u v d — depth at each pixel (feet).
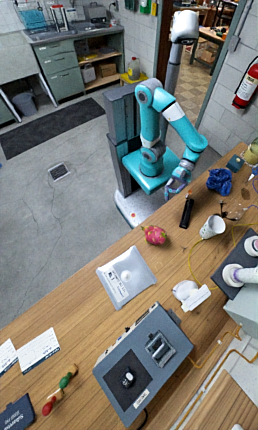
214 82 5.336
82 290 1.798
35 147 6.243
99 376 1.254
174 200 2.565
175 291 1.747
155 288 1.909
